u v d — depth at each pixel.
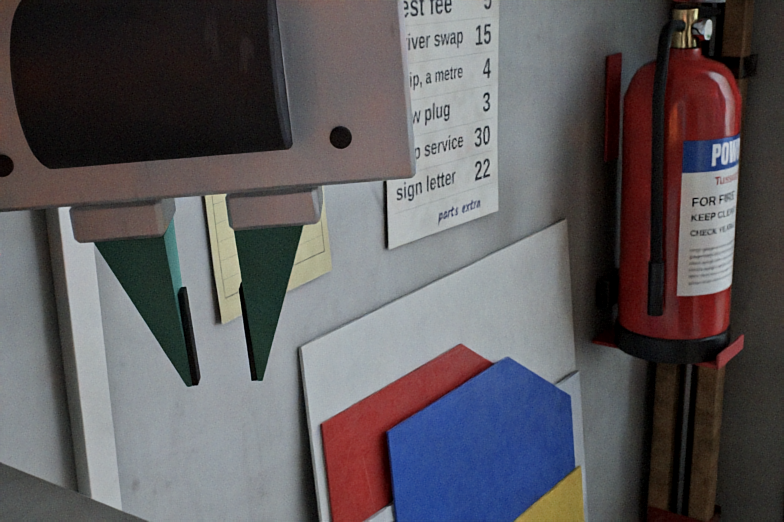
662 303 1.460
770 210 1.705
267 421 1.041
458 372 1.272
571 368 1.501
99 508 0.614
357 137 0.312
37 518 0.606
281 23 0.301
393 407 1.176
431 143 1.187
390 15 0.301
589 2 1.435
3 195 0.317
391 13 0.301
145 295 0.352
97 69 0.285
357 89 0.308
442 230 1.234
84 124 0.290
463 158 1.242
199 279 0.943
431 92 1.174
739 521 1.863
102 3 0.292
